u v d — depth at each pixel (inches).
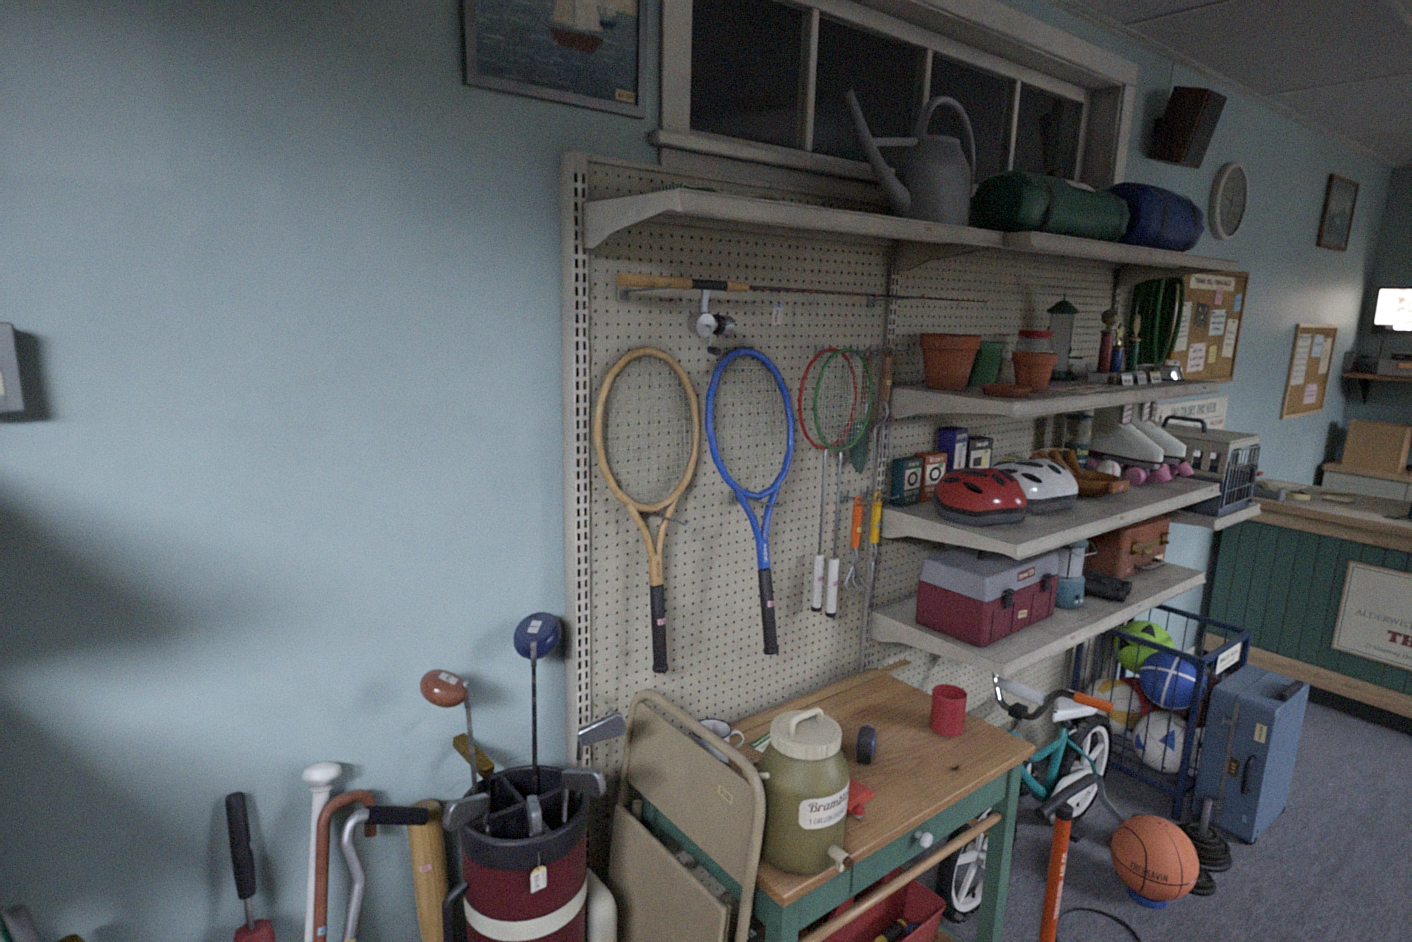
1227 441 103.28
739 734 74.29
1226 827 107.65
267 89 46.51
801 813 54.95
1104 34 100.33
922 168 68.81
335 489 52.90
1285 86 123.06
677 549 69.65
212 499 48.56
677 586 70.42
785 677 81.69
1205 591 159.64
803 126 78.12
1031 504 84.28
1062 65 97.12
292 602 52.51
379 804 58.84
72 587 45.05
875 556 83.66
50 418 43.10
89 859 47.98
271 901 55.21
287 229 48.44
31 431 42.71
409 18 50.51
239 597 50.48
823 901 59.10
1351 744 132.59
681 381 66.11
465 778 62.92
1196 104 106.00
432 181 53.18
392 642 57.22
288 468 50.89
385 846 59.75
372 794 58.36
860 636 88.31
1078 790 78.71
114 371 44.46
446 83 52.60
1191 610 156.67
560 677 66.79
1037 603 85.14
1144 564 103.11
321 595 53.57
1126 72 104.05
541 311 59.74
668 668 71.51
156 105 43.49
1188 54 109.21
